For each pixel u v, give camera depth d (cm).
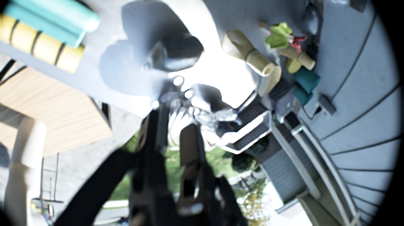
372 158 25.4
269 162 417.7
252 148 326.3
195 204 7.6
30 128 21.2
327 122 60.0
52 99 24.1
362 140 31.8
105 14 14.2
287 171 372.3
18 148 16.0
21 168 14.5
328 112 47.8
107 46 17.8
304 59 28.2
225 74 33.5
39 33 8.6
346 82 30.8
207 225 6.1
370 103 22.1
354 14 13.3
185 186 9.5
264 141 323.0
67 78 17.7
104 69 20.3
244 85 40.4
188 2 17.6
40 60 12.9
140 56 21.7
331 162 72.9
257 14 23.0
